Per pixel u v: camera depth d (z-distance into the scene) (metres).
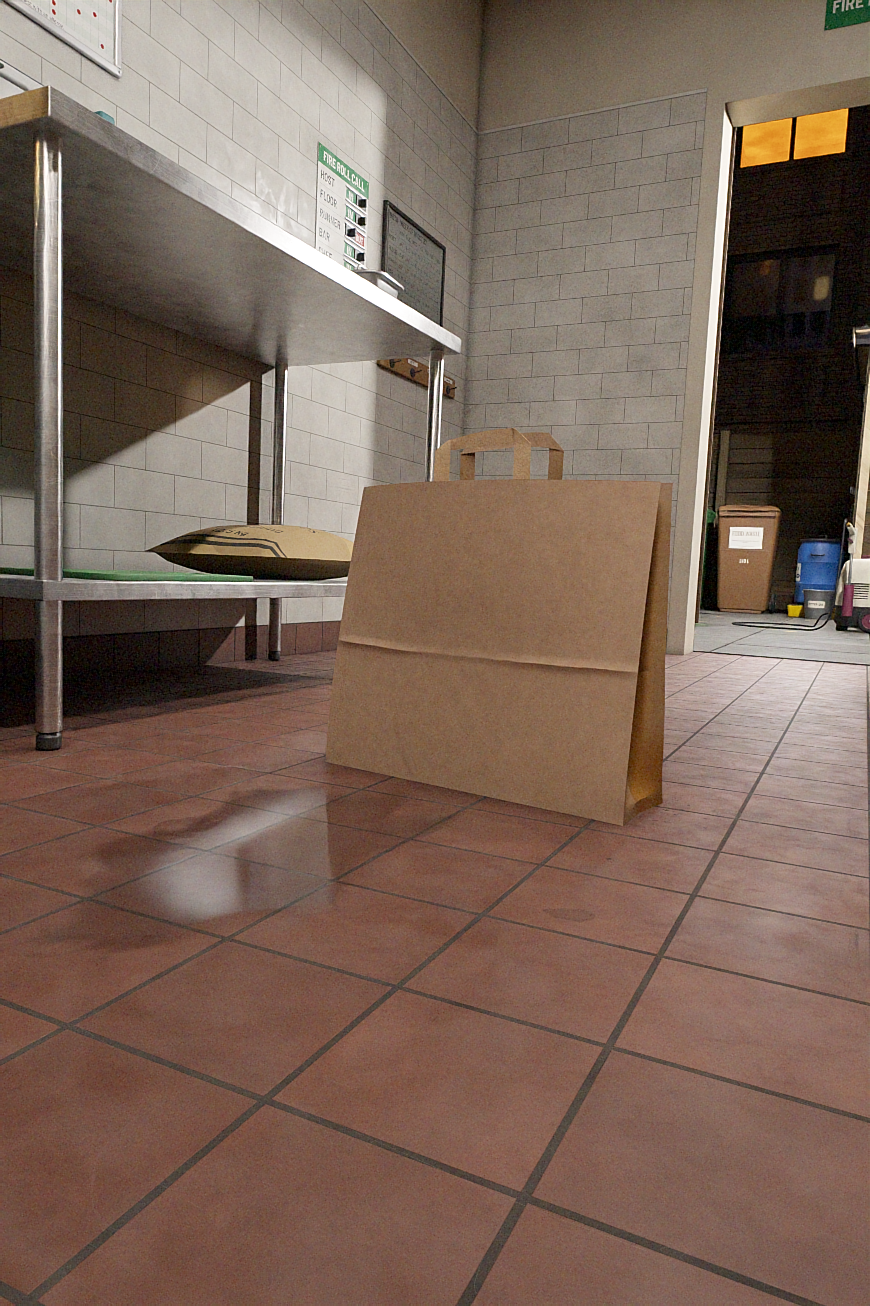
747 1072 0.521
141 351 2.100
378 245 3.016
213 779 1.157
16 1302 0.339
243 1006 0.571
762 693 2.337
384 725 1.225
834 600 5.504
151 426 2.150
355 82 2.807
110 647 2.091
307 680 2.181
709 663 3.128
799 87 3.104
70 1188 0.401
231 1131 0.446
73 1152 0.425
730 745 1.568
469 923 0.723
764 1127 0.469
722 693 2.298
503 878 0.833
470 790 1.148
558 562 1.071
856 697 2.343
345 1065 0.509
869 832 1.048
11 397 1.798
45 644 1.258
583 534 1.059
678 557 3.409
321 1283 0.354
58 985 0.588
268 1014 0.563
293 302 1.917
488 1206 0.401
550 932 0.712
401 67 3.051
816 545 7.937
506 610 1.106
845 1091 0.506
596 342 3.485
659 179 3.333
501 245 3.628
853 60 3.025
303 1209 0.394
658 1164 0.436
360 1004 0.581
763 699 2.216
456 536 1.139
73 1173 0.411
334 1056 0.518
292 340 2.245
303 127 2.587
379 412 3.119
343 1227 0.385
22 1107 0.457
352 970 0.629
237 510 2.468
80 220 1.501
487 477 3.731
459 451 3.742
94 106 1.919
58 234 1.210
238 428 2.442
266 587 1.696
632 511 1.045
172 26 2.099
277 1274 0.358
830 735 1.722
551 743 1.080
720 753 1.490
